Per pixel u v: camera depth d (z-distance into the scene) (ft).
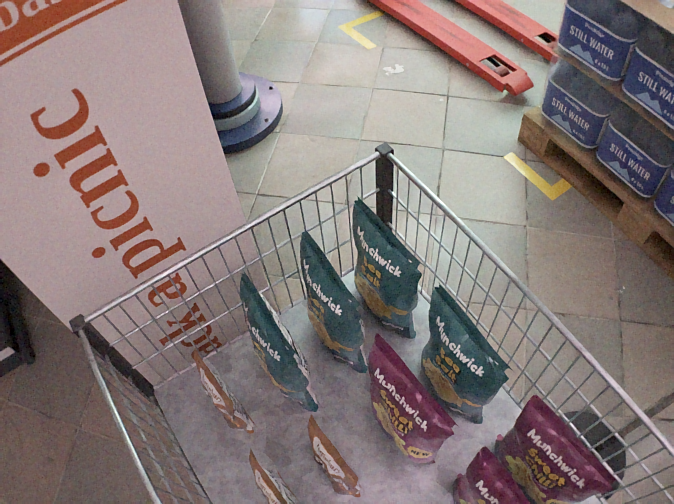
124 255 2.830
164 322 3.466
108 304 2.497
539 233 5.931
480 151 6.714
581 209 6.086
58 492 4.517
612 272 5.558
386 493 2.802
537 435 2.225
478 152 6.706
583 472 2.076
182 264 2.614
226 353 3.370
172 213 2.841
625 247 5.730
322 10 8.921
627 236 5.816
